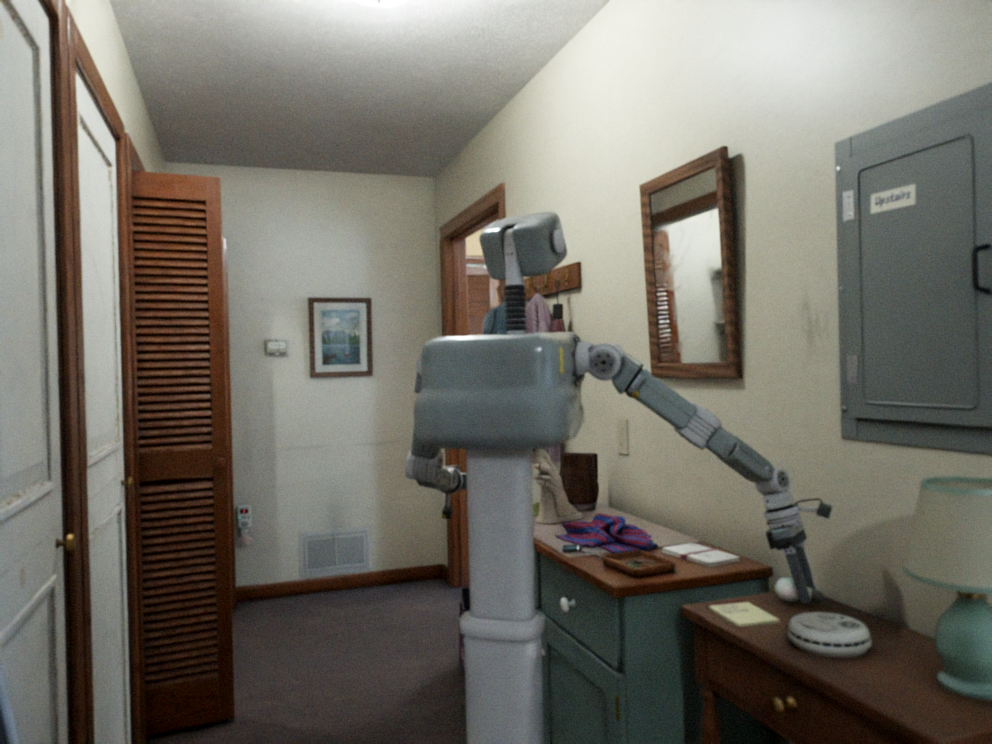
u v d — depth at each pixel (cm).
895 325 139.2
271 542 434.4
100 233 213.3
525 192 319.4
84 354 183.9
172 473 272.3
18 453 129.6
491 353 134.6
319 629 378.9
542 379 132.4
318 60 285.3
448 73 301.1
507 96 328.5
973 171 123.7
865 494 149.0
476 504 141.5
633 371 148.3
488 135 364.0
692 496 206.4
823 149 157.4
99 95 205.5
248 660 340.6
